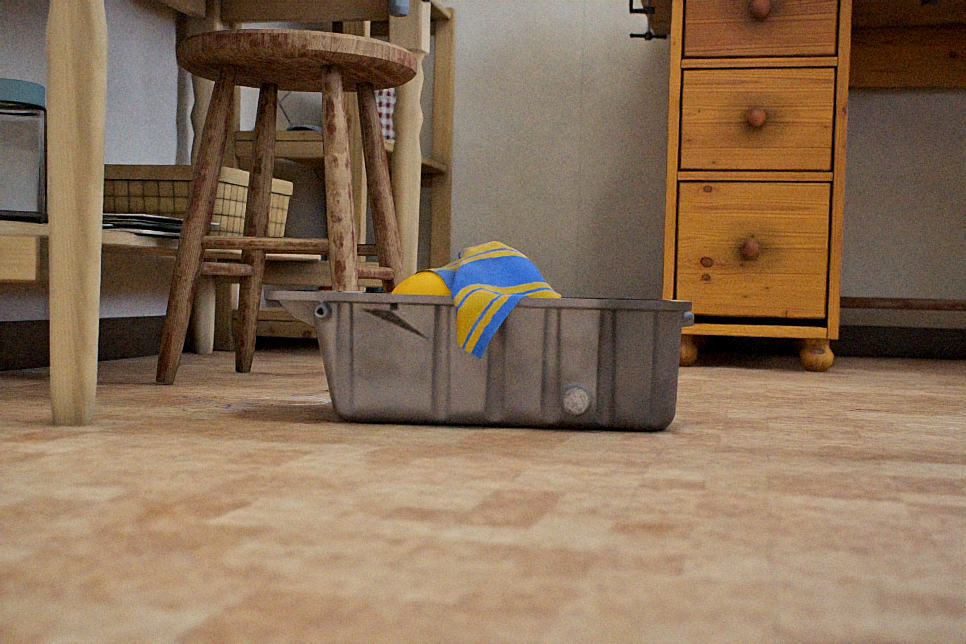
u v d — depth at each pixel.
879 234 2.889
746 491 0.889
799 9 2.239
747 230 2.270
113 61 2.092
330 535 0.697
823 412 1.499
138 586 0.573
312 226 3.029
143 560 0.625
